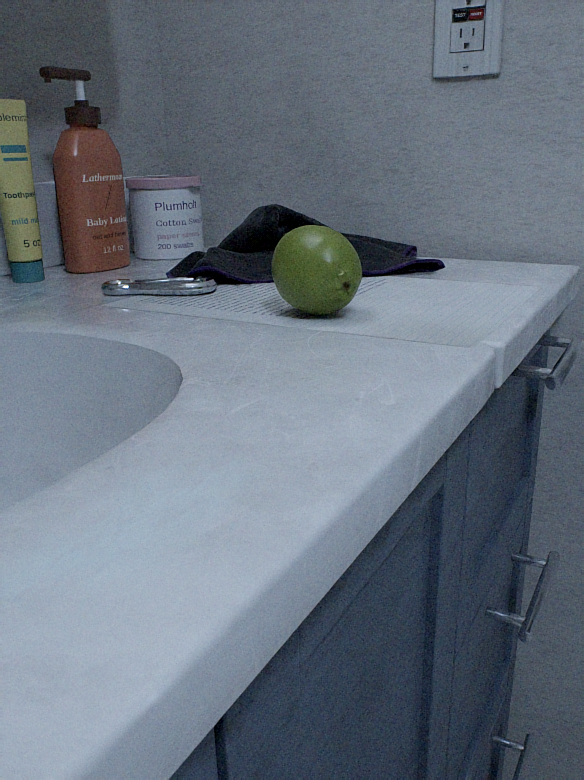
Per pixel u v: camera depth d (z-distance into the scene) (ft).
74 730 0.451
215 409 1.023
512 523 2.178
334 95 2.523
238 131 2.766
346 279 1.475
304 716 0.978
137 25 2.709
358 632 1.127
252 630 0.595
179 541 0.674
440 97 2.340
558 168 2.222
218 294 1.870
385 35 2.369
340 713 1.108
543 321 1.707
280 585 0.631
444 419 1.036
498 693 2.465
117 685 0.490
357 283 1.509
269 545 0.663
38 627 0.553
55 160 2.173
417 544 1.356
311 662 0.972
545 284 1.911
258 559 0.641
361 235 2.498
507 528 2.108
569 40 2.098
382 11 2.350
